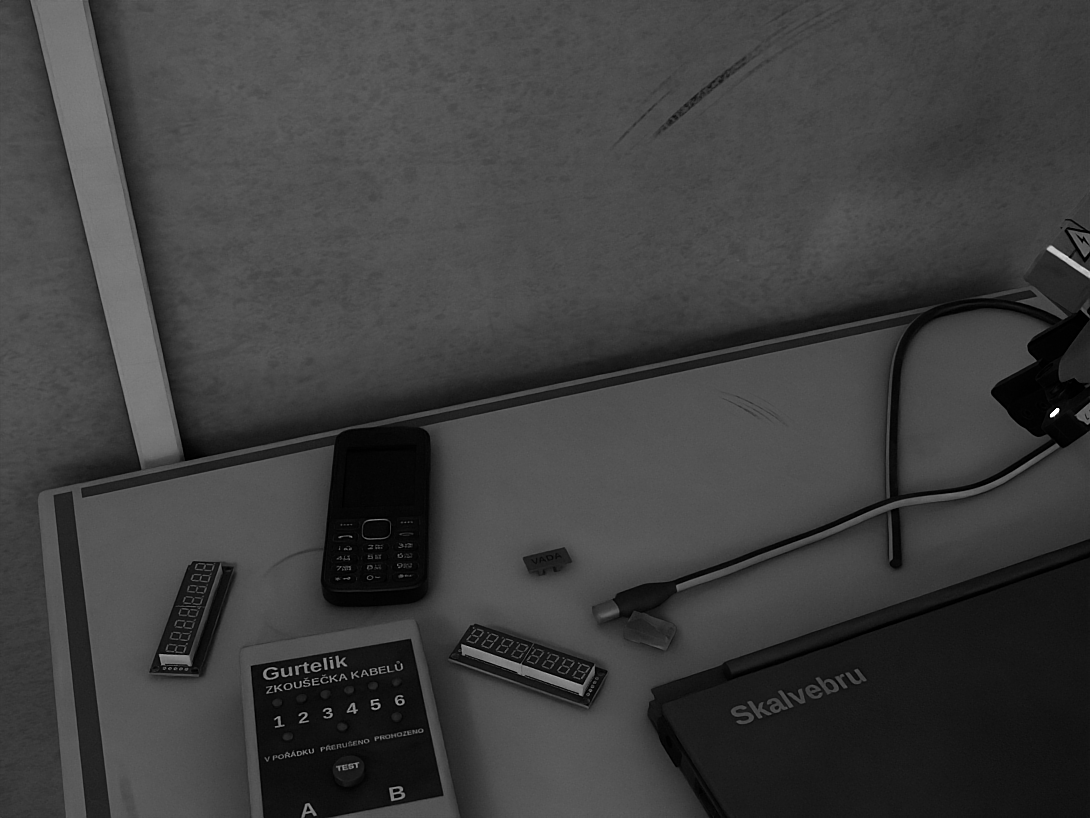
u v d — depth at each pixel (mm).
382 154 732
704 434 778
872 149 839
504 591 682
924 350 842
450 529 717
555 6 716
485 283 802
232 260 739
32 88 652
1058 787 565
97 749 606
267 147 708
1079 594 651
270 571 692
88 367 748
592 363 864
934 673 613
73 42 629
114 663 645
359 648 616
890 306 920
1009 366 829
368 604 669
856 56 795
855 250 881
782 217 846
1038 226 923
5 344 724
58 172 680
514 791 589
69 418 763
